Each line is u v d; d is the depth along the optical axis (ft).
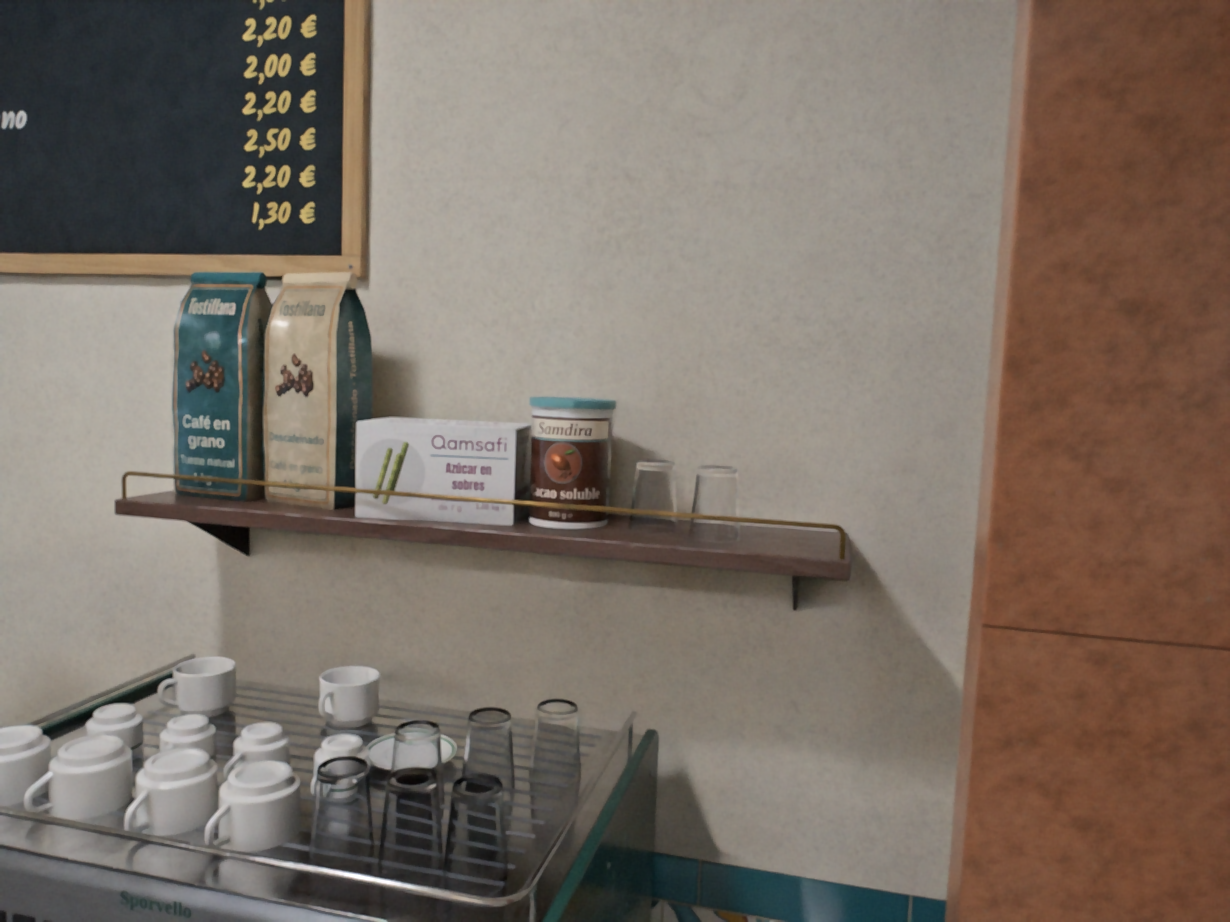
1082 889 1.397
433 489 3.637
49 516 4.785
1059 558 1.366
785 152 3.727
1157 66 1.282
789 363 3.792
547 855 2.679
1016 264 1.348
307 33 4.166
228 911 2.602
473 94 4.032
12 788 3.074
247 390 3.901
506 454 3.602
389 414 4.258
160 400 4.559
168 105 4.373
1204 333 1.295
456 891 2.670
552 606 4.138
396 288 4.198
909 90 3.593
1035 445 1.362
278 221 4.280
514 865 2.820
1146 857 1.371
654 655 4.039
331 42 4.141
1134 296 1.313
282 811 2.888
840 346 3.737
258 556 4.494
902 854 3.844
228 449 3.943
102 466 4.678
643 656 4.052
